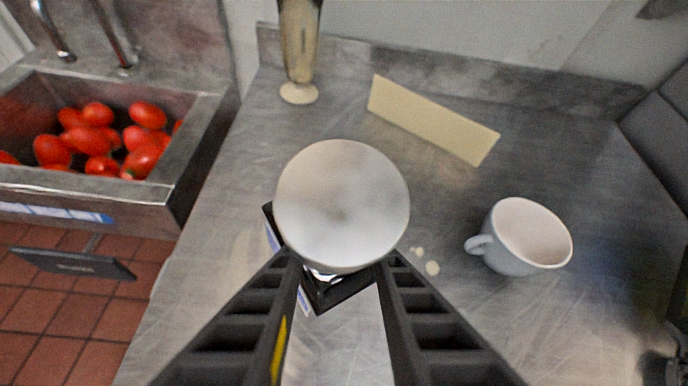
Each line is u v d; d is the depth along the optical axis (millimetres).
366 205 84
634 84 621
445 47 597
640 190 543
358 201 84
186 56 614
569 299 391
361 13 557
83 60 620
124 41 597
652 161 603
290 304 91
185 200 504
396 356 74
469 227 441
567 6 526
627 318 386
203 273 349
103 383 988
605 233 469
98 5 515
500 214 402
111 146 598
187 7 538
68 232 1281
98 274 614
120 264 583
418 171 497
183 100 619
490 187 497
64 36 597
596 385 332
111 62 628
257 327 71
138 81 603
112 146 616
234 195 420
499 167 530
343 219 82
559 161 563
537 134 606
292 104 559
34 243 1232
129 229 512
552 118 649
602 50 581
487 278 394
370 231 82
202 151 545
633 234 475
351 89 615
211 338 69
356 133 534
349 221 82
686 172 543
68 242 1253
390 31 579
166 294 329
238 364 58
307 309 161
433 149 535
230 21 584
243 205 412
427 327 72
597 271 424
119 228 512
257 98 556
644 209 514
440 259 402
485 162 533
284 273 94
